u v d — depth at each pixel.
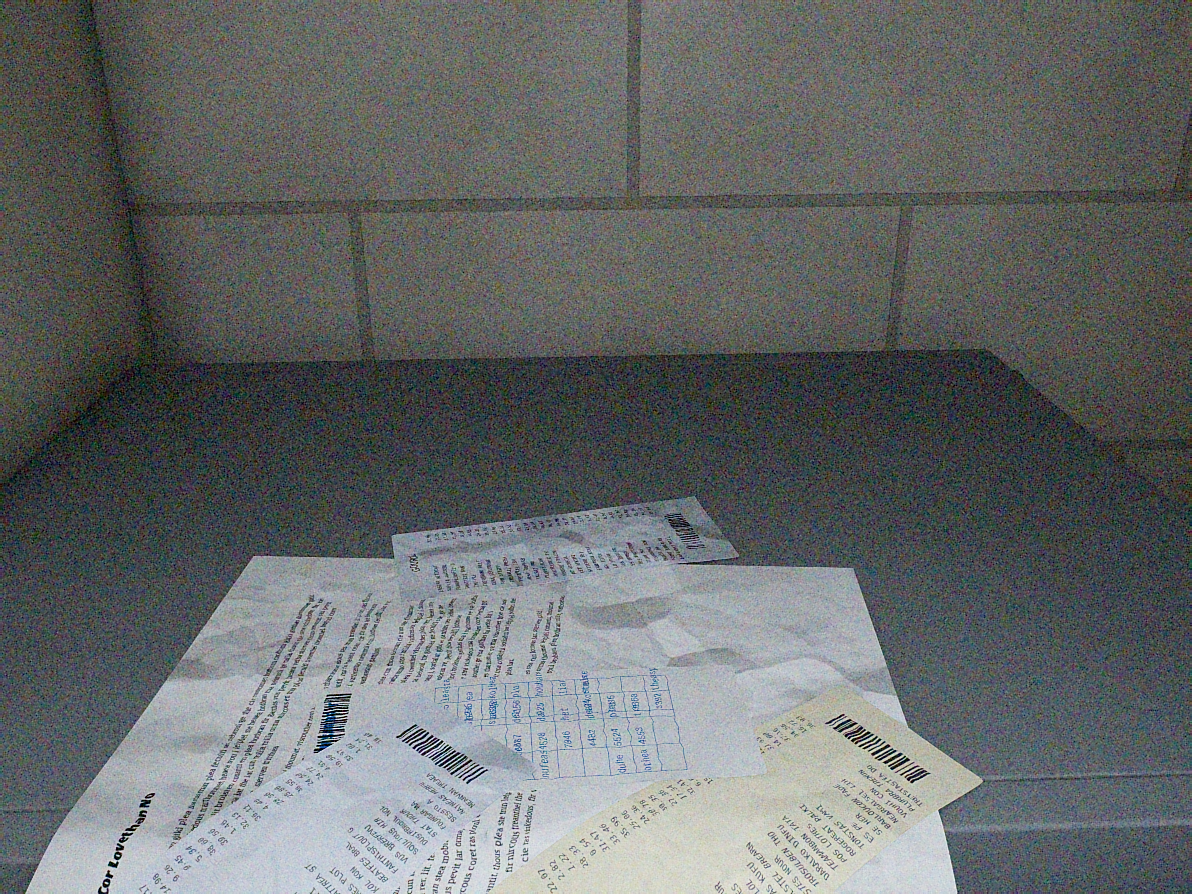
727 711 0.378
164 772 0.350
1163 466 0.858
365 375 0.716
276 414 0.651
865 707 0.379
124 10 0.690
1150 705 0.381
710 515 0.522
